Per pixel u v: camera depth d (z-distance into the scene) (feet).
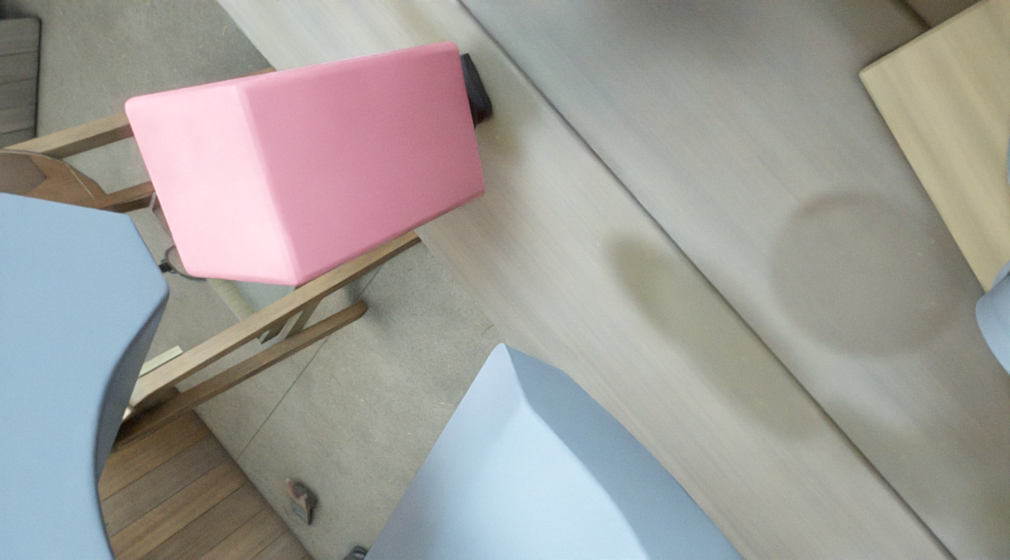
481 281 1.500
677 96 1.086
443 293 6.006
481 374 0.363
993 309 0.598
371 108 0.909
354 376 7.341
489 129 1.319
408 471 7.517
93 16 7.295
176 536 9.112
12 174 4.297
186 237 0.925
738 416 1.270
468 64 1.249
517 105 1.261
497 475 0.281
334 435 8.101
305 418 8.325
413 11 1.304
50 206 0.255
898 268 1.006
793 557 1.333
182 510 9.316
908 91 0.880
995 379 0.994
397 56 0.946
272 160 0.788
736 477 1.330
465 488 0.300
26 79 8.394
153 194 5.749
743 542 1.388
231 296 5.851
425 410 6.873
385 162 0.937
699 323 1.235
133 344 0.184
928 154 0.897
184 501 9.388
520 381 0.302
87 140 4.774
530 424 0.271
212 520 9.448
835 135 0.980
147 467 9.365
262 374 8.476
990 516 1.081
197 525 9.316
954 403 1.041
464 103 1.070
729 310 1.193
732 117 1.051
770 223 1.086
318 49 1.487
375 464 7.849
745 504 1.345
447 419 6.729
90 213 0.264
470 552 0.283
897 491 1.156
